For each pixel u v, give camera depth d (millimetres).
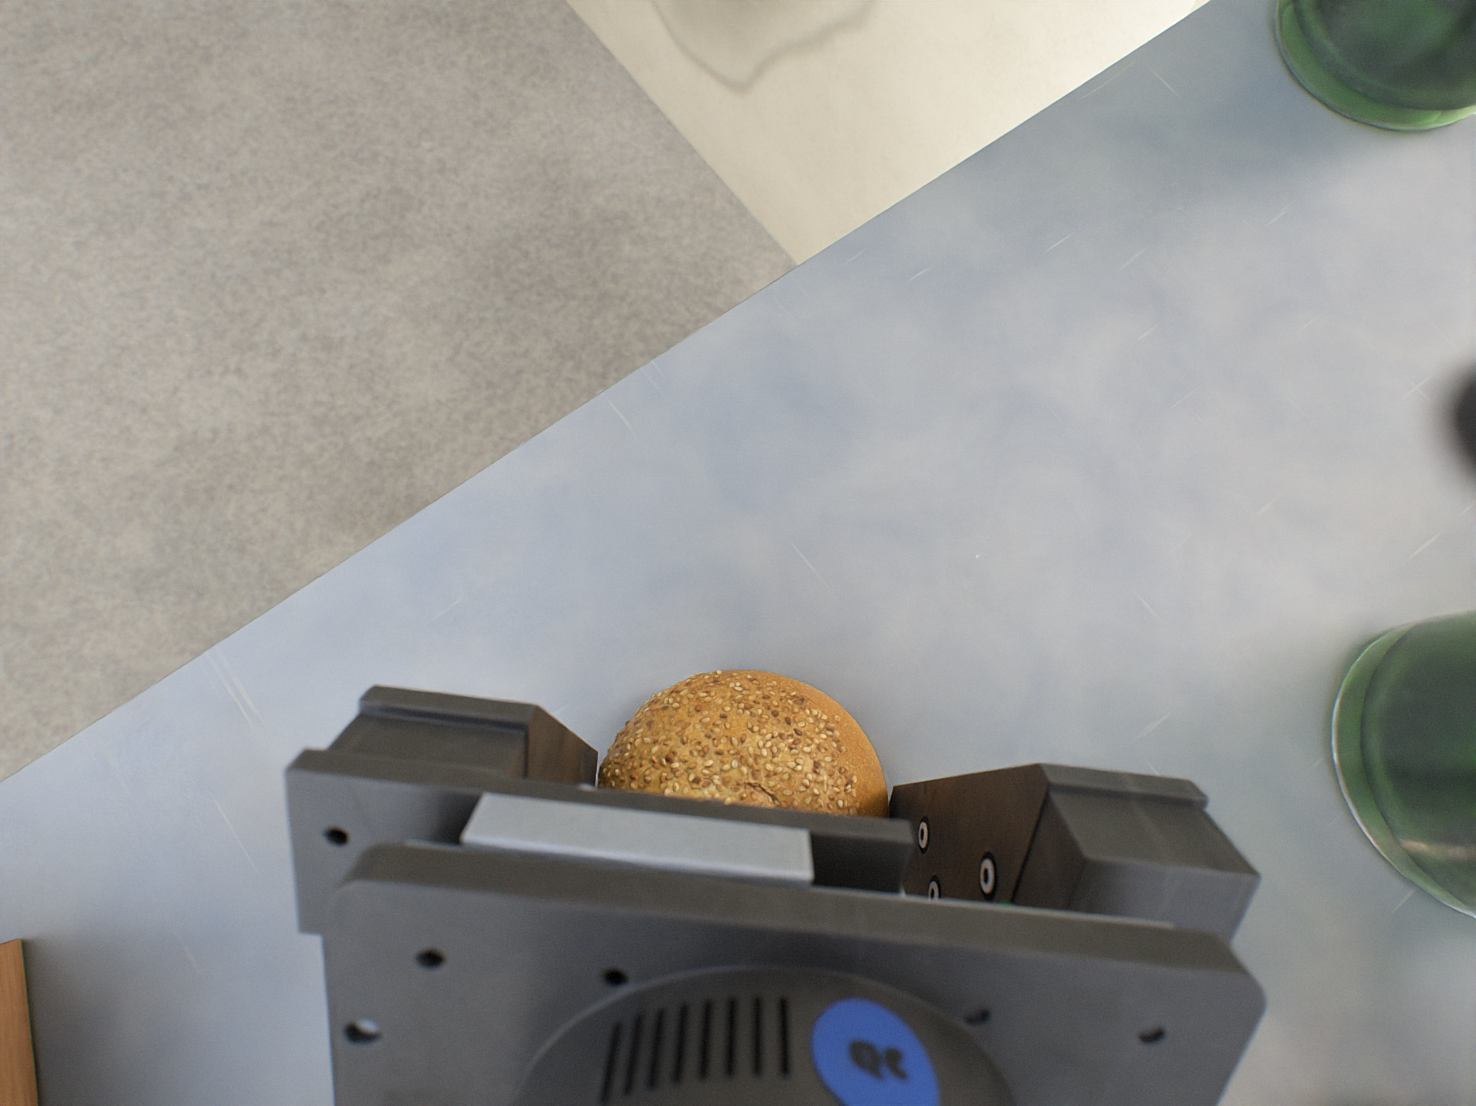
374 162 1116
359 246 1083
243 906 201
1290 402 257
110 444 993
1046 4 574
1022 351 254
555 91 1165
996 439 246
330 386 1031
